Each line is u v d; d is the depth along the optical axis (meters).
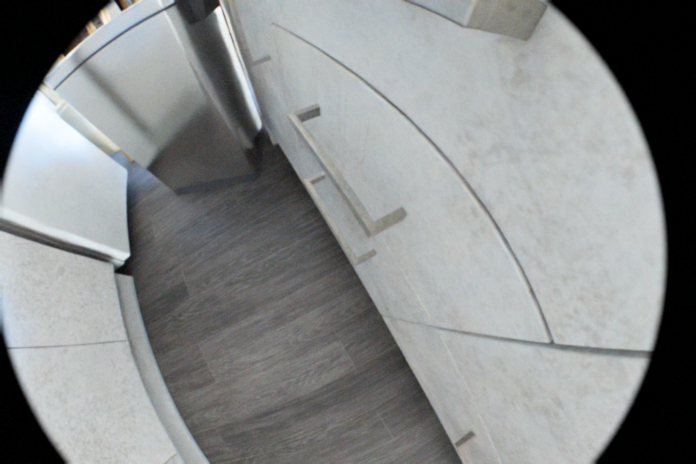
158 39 0.196
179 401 0.543
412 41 0.060
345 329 0.608
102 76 0.203
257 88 0.436
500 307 0.098
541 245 0.060
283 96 0.279
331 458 0.498
